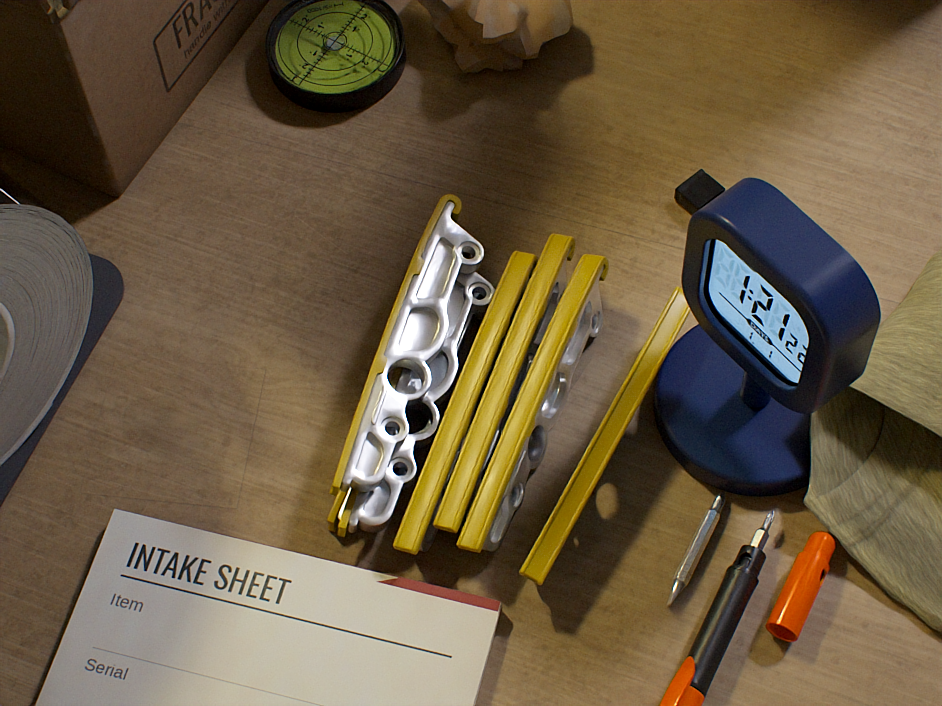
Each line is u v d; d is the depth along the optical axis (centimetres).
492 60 76.1
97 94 68.7
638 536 65.3
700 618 63.6
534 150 74.4
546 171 73.8
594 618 63.7
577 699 62.2
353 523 63.9
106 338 70.3
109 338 70.3
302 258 72.0
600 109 75.4
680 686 60.8
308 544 65.5
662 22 77.7
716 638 61.9
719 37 77.2
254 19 78.2
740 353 62.9
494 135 74.8
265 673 62.2
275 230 72.7
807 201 72.6
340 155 74.5
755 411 66.5
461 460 64.7
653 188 73.2
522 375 67.9
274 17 78.5
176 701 61.8
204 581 64.0
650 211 72.6
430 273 68.0
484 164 74.1
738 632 63.3
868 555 64.0
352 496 64.3
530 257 68.7
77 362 69.4
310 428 68.0
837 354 57.8
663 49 76.9
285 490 66.7
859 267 57.4
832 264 57.3
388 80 75.4
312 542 65.6
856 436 66.0
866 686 62.1
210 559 64.5
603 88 75.9
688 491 66.2
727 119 74.9
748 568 63.3
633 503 66.0
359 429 64.4
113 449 67.8
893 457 66.2
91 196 73.8
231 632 63.0
